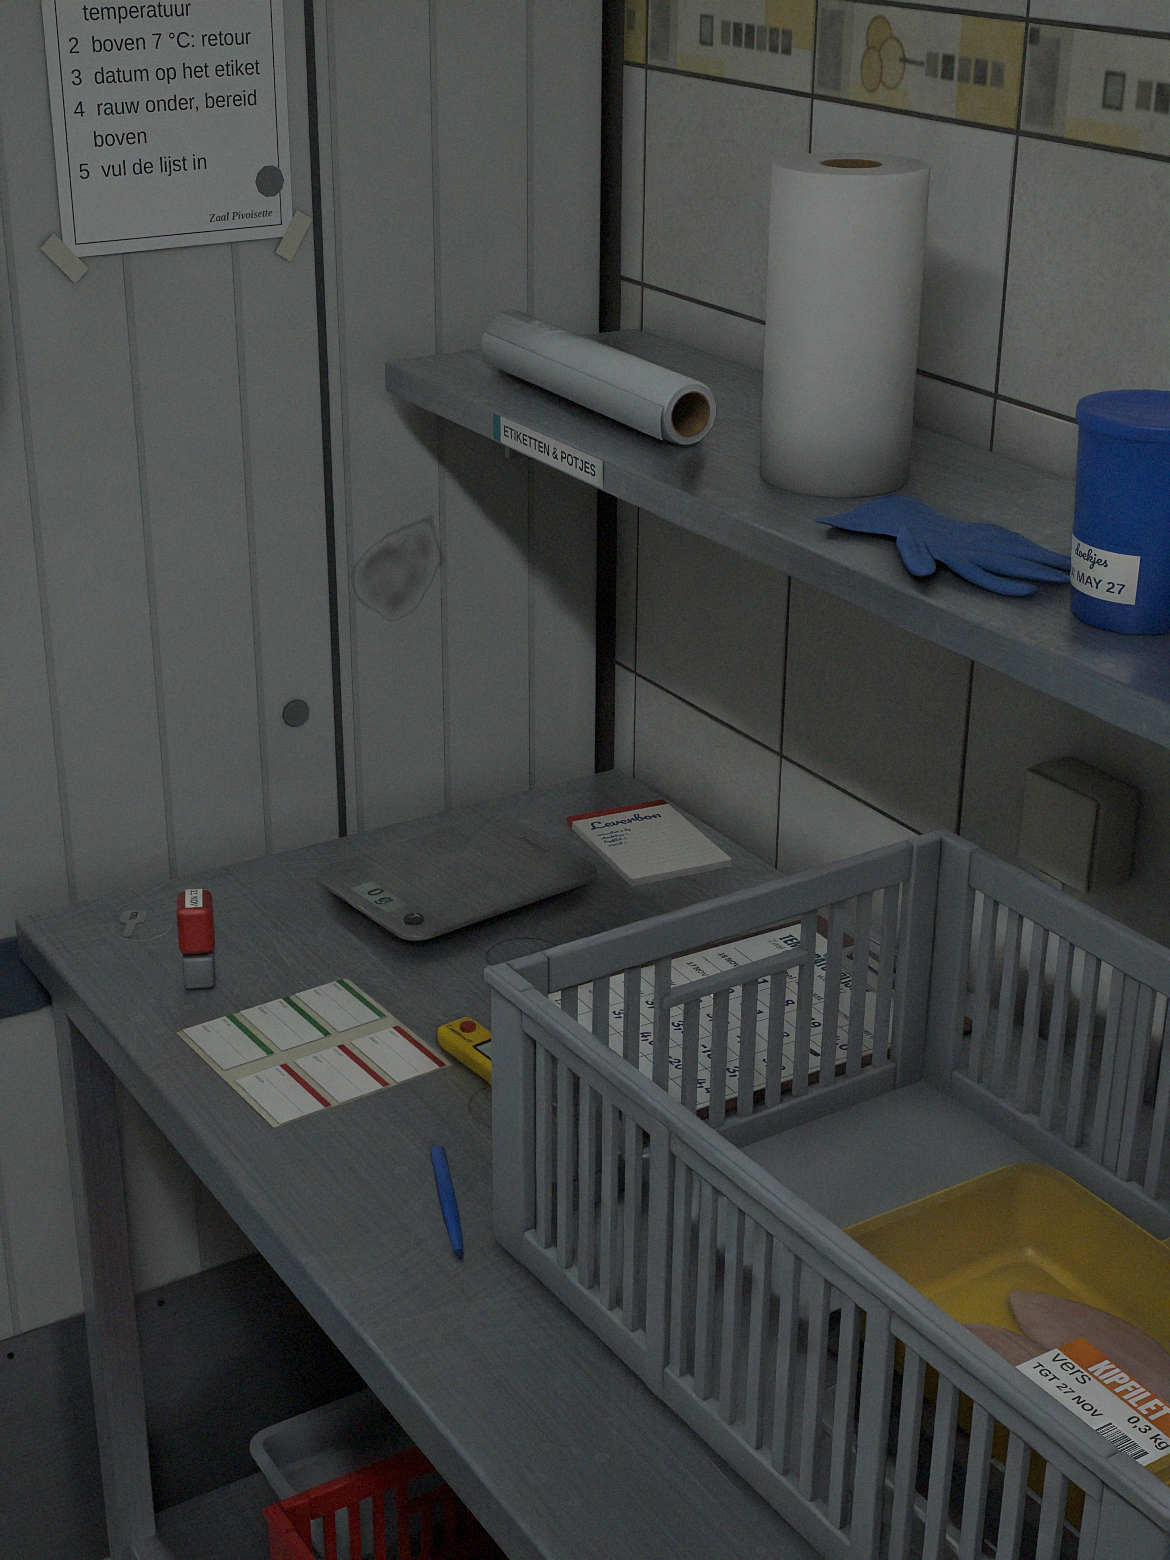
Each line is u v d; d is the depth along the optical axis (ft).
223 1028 5.905
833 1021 5.408
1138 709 4.144
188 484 6.461
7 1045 6.794
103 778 6.649
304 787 7.048
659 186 6.713
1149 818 5.489
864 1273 3.793
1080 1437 3.408
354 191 6.418
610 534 7.459
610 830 7.009
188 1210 7.390
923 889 5.403
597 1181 5.131
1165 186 5.013
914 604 4.644
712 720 7.096
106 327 6.159
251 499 6.586
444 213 6.600
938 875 5.419
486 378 6.322
